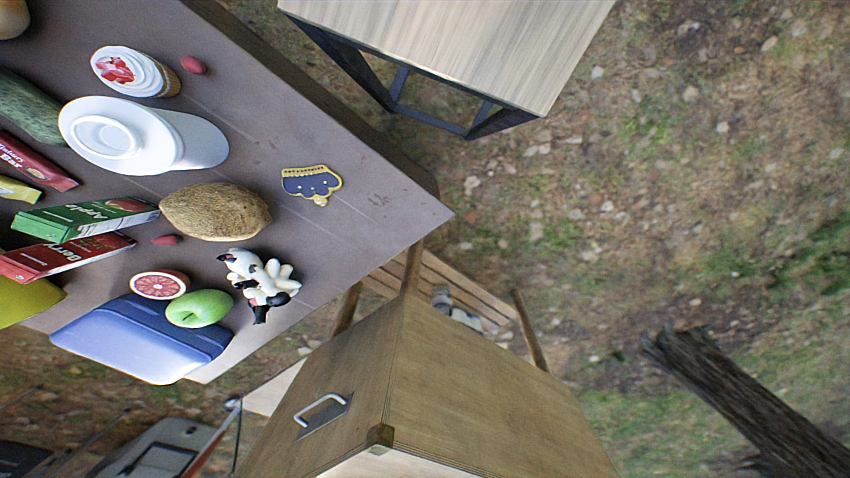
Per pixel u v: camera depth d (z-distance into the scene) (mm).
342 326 885
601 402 2254
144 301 453
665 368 1886
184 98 362
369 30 340
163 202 340
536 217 1432
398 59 368
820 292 1958
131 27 326
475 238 1448
